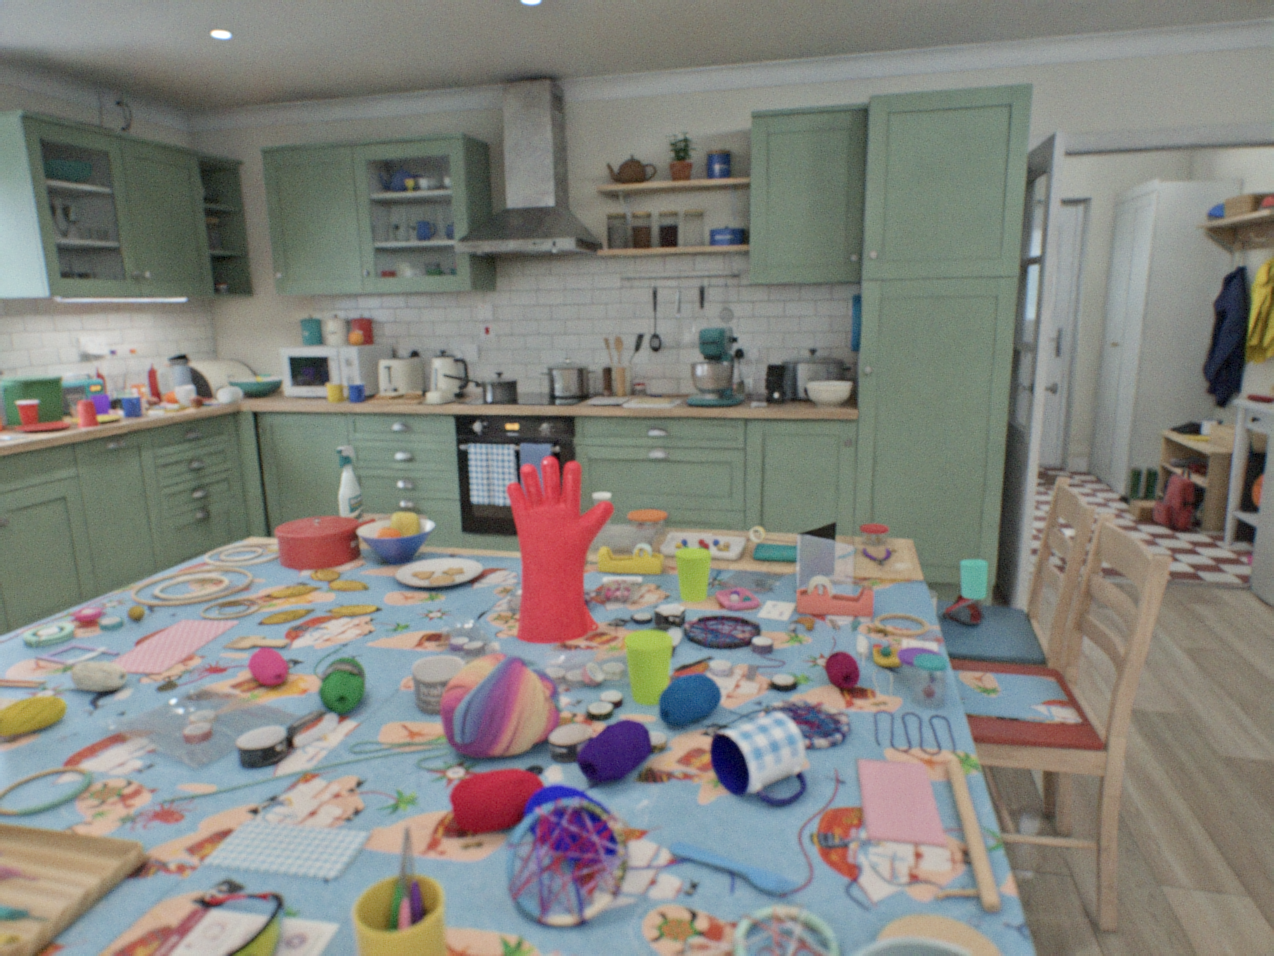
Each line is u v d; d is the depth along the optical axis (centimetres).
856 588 186.2
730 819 104.2
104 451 357.7
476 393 458.7
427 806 108.1
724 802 107.7
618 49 365.1
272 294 484.2
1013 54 369.9
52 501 335.6
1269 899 195.2
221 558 215.9
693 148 412.1
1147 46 358.1
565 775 114.6
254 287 486.0
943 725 126.0
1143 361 560.4
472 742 115.4
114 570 365.6
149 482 381.6
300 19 319.5
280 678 142.3
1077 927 187.7
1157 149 369.1
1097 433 646.2
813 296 412.5
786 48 368.3
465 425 405.5
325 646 159.9
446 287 423.8
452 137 406.0
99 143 380.6
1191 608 375.3
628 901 90.3
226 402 428.0
